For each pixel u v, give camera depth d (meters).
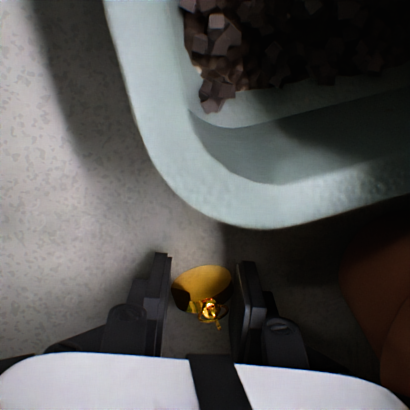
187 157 0.074
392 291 0.161
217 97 0.107
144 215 0.178
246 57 0.112
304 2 0.103
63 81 0.153
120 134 0.164
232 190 0.078
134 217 0.177
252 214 0.081
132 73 0.067
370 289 0.175
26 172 0.161
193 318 0.201
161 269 0.160
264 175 0.084
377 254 0.181
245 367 0.105
